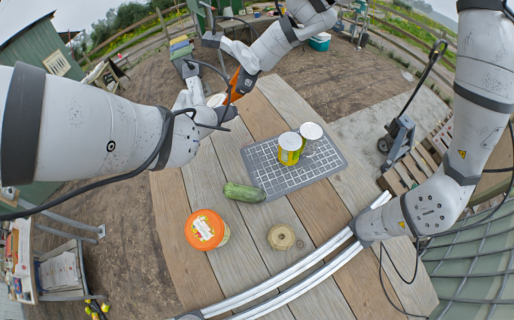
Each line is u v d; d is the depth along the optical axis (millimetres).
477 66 62
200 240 375
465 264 327
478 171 118
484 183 587
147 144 123
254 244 467
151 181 590
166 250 457
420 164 1231
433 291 292
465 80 86
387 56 2681
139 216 1300
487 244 267
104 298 829
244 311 354
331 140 632
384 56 2676
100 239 1154
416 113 1769
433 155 1371
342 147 616
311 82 2092
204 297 383
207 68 2495
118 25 5145
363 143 1555
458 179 145
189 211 525
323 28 233
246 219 506
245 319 328
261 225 494
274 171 580
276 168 586
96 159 71
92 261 1015
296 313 352
